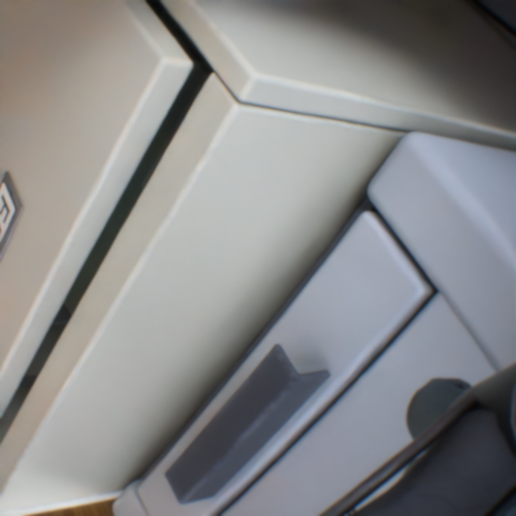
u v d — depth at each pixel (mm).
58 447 472
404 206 363
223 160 334
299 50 350
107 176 356
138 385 453
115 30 347
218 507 468
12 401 592
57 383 426
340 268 393
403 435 361
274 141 339
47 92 398
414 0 582
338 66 360
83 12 371
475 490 81
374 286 375
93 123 361
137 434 506
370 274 377
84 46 369
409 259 366
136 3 350
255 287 427
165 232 354
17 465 470
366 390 381
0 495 493
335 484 394
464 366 335
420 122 379
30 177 410
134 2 349
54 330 669
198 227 362
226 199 355
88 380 424
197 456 440
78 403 439
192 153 334
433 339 349
